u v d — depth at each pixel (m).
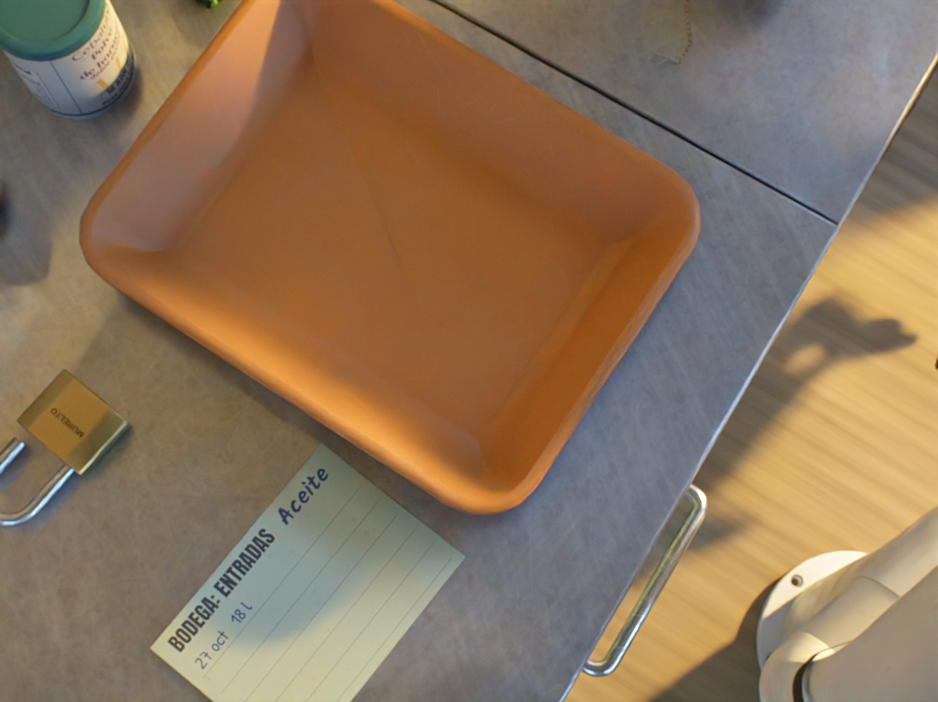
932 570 0.684
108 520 0.875
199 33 0.951
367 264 0.909
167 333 0.902
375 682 0.851
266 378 0.849
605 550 0.868
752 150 0.928
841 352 1.099
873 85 0.938
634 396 0.891
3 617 0.862
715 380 0.893
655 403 0.889
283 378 0.851
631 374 0.894
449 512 0.874
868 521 1.068
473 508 0.830
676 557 0.969
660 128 0.933
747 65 0.942
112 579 0.866
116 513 0.876
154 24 0.952
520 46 0.948
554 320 0.899
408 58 0.915
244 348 0.859
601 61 0.944
